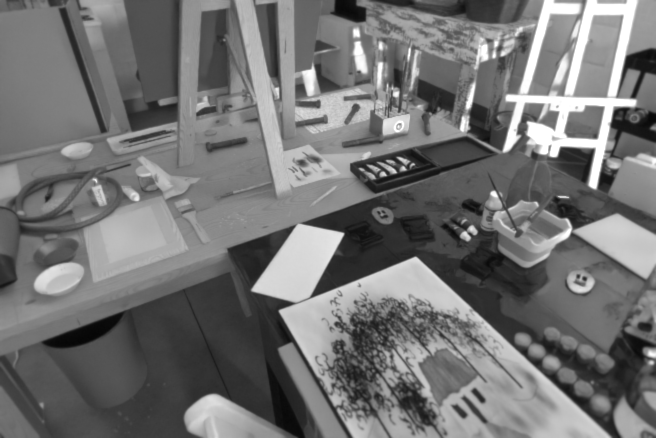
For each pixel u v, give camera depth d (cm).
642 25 221.7
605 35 238.2
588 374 69.8
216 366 161.6
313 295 84.7
